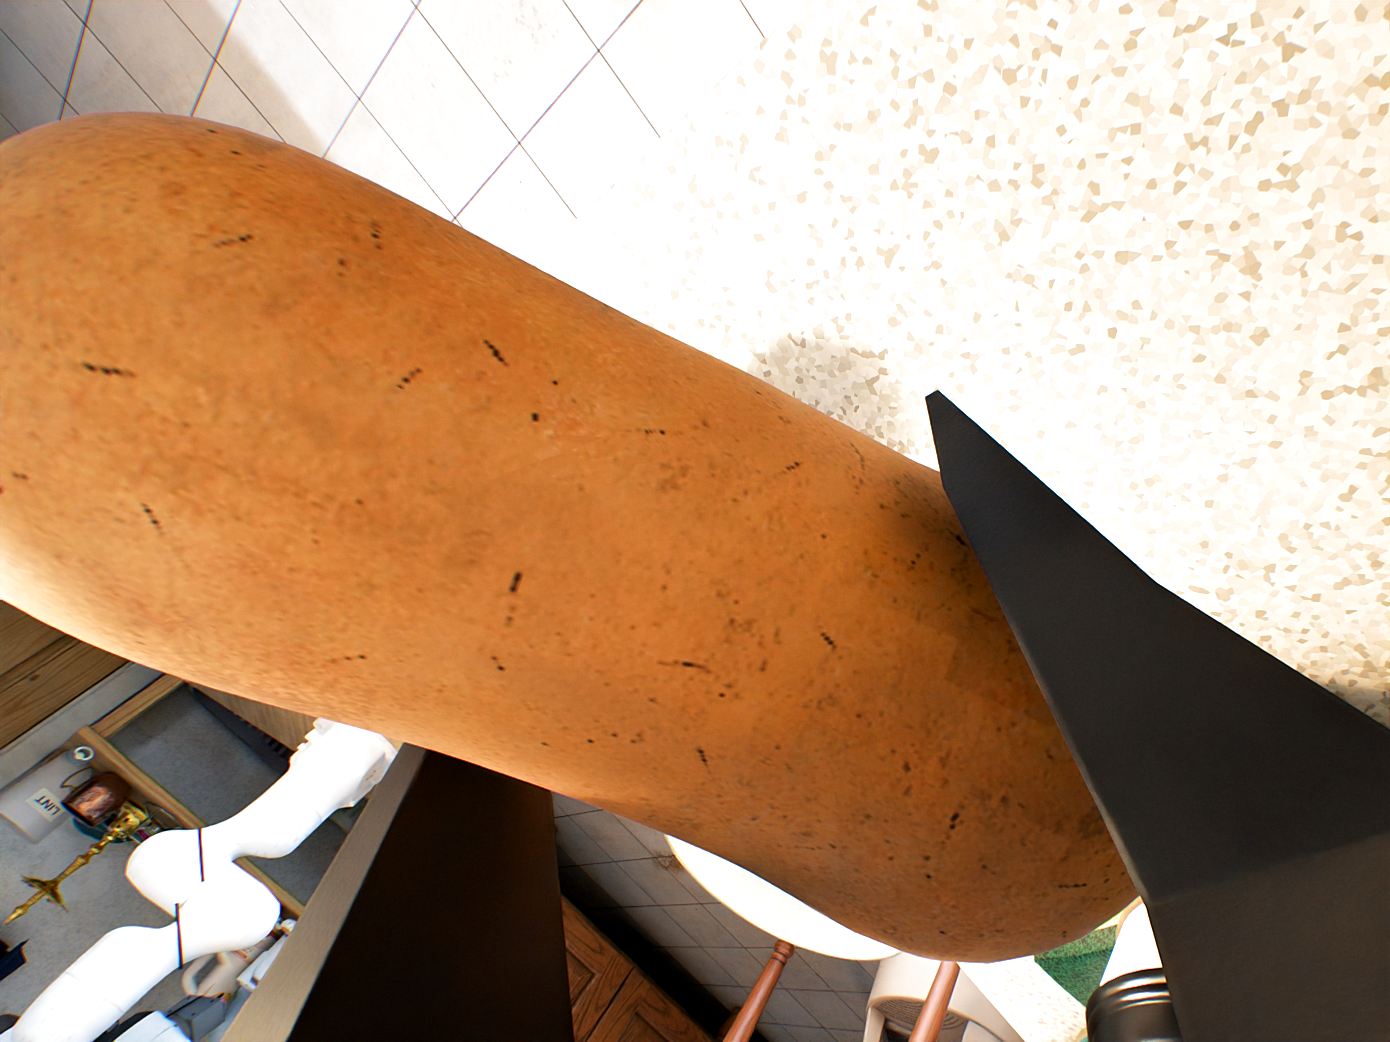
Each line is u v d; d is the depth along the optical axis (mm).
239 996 2241
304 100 1348
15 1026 1309
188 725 2412
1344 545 202
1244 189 167
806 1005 2692
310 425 65
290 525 66
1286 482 199
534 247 1345
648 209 222
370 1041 83
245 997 2226
